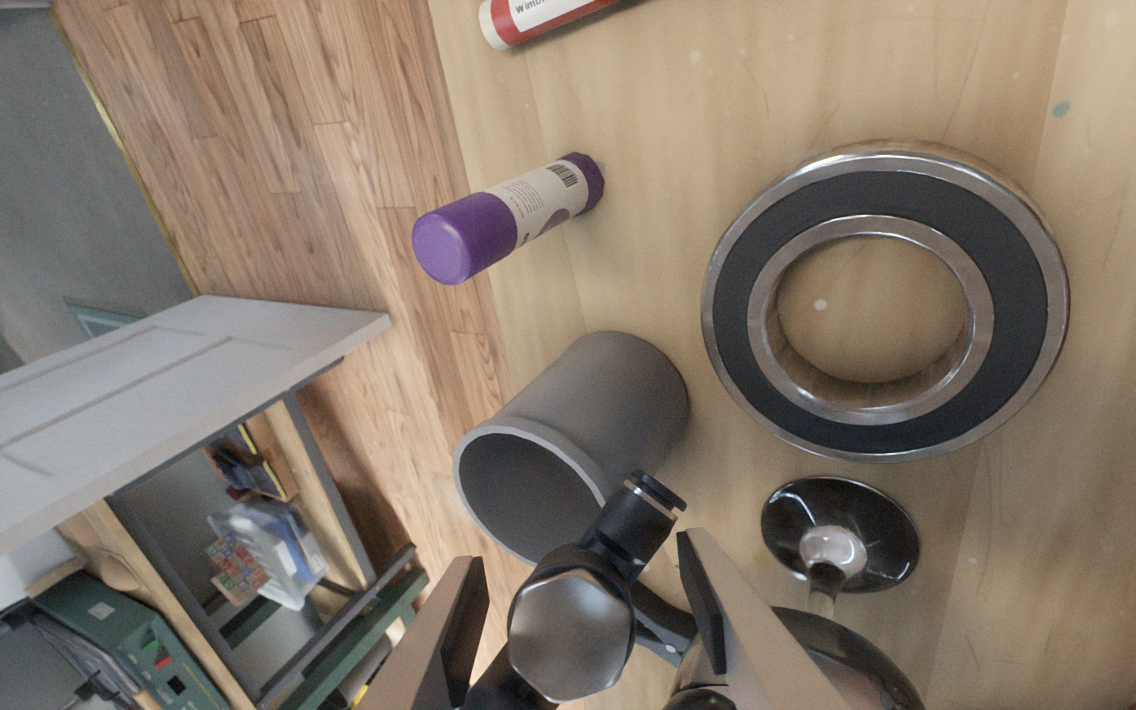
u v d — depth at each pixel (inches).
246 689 69.66
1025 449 9.37
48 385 61.84
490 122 10.71
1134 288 7.69
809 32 7.85
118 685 60.45
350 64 51.71
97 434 50.93
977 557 10.75
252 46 55.67
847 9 7.55
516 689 4.00
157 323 73.44
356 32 49.78
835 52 7.84
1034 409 9.00
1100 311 7.98
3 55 74.59
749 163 9.06
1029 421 9.12
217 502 88.01
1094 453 8.94
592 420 9.58
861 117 8.08
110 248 87.73
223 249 74.79
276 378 55.19
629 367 10.81
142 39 61.88
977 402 8.43
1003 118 7.40
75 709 75.89
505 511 11.22
